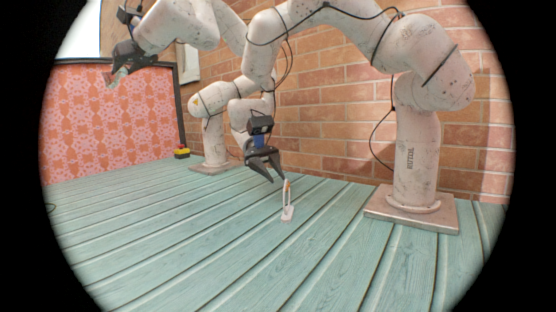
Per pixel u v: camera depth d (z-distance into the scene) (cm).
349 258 33.7
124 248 37.9
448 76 31.2
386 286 27.0
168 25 37.7
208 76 136.0
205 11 42.8
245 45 50.2
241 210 53.3
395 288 26.4
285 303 26.0
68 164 85.0
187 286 29.1
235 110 61.3
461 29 53.5
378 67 40.8
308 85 91.2
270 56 49.4
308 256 35.1
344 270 31.1
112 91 98.9
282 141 106.1
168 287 28.8
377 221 44.1
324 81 86.2
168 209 55.4
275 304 25.9
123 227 45.9
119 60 43.8
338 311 24.1
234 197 61.7
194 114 81.2
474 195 59.2
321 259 34.1
